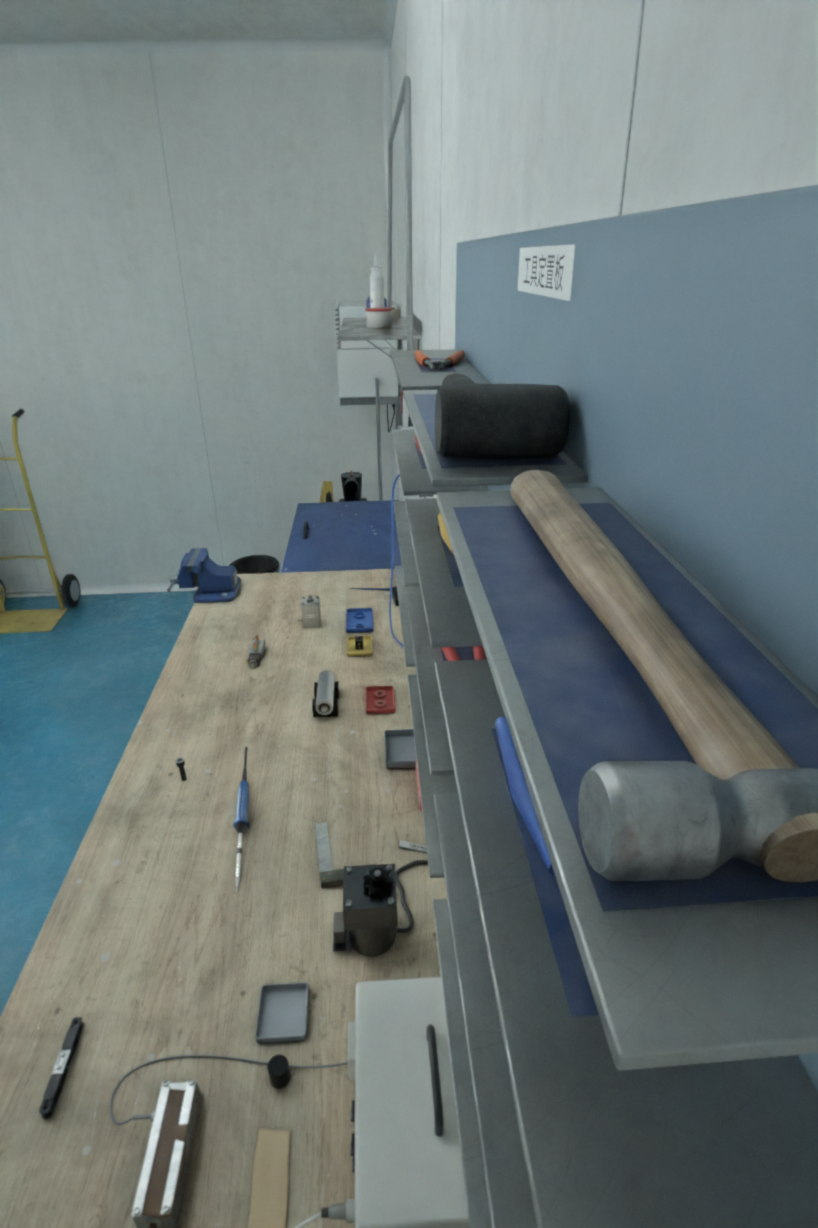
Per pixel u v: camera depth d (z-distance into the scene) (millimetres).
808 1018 144
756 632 290
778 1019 144
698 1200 227
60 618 3905
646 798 163
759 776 175
